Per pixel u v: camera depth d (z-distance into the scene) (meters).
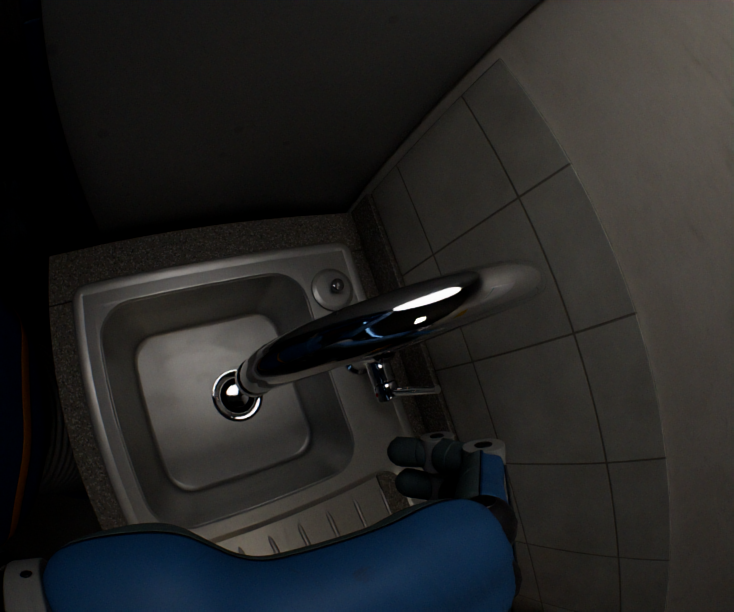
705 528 0.171
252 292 0.487
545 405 0.333
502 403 0.385
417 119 0.394
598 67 0.208
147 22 0.134
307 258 0.493
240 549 0.315
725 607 0.115
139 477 0.288
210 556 0.058
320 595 0.061
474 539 0.087
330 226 0.535
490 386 0.397
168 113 0.232
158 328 0.451
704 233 0.177
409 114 0.379
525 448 0.363
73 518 0.639
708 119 0.145
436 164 0.397
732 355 0.167
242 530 0.324
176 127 0.254
